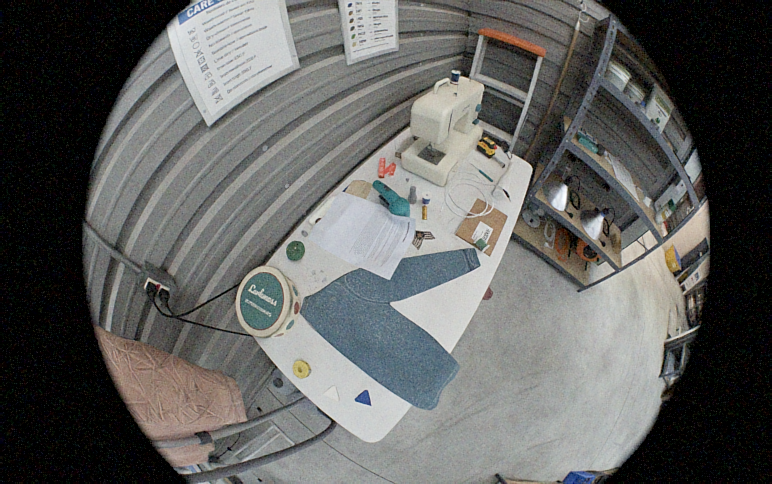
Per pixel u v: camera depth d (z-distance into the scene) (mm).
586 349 968
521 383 951
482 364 1043
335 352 463
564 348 1011
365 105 592
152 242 206
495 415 872
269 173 450
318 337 479
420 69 684
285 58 274
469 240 591
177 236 272
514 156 780
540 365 987
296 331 484
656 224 413
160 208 207
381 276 532
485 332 1133
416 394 389
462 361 1062
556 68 578
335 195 661
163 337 259
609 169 547
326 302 504
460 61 872
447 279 530
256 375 819
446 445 804
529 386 932
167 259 268
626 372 727
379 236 607
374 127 705
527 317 1151
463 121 671
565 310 1138
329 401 401
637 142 438
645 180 513
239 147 333
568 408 774
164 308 264
